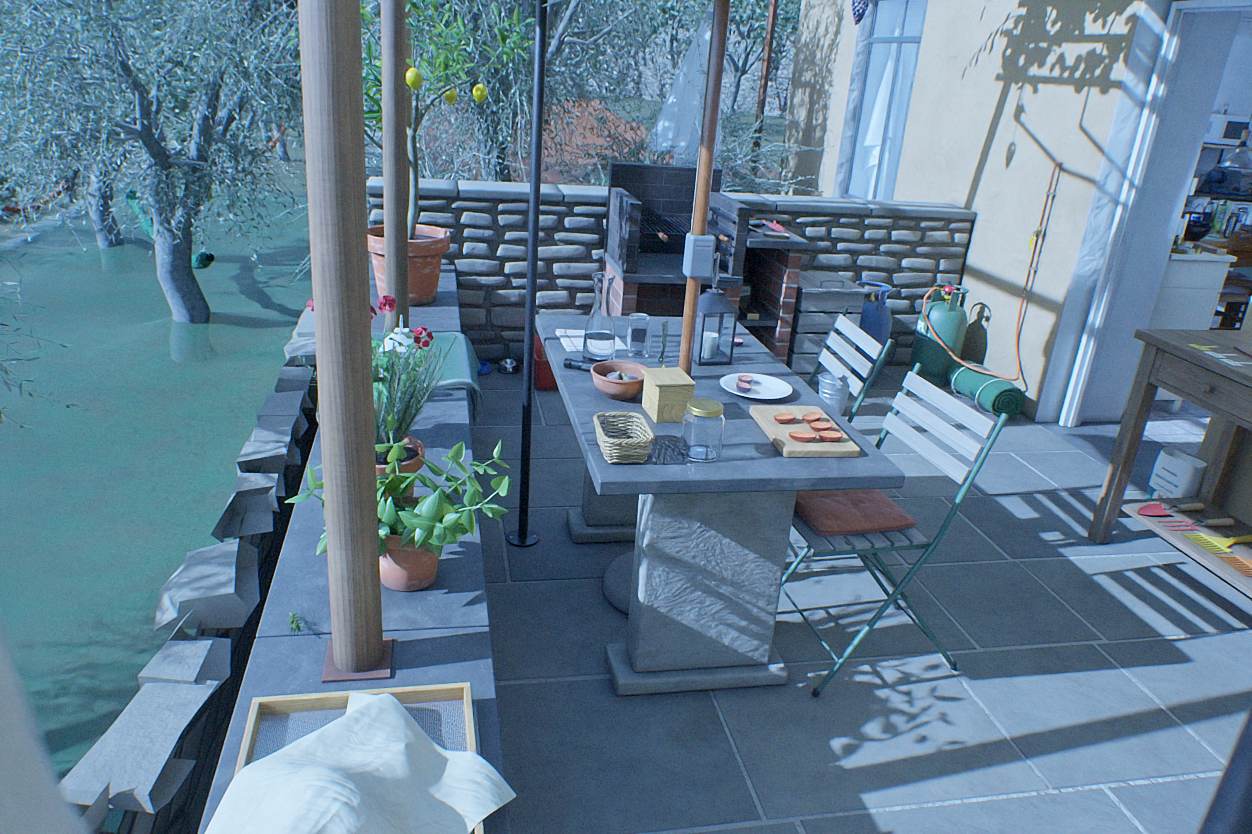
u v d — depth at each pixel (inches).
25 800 6.41
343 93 49.36
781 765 88.37
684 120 275.47
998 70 195.59
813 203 196.72
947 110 215.28
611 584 112.75
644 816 81.20
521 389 181.96
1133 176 165.03
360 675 63.35
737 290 175.50
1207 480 138.19
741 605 95.90
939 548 131.89
